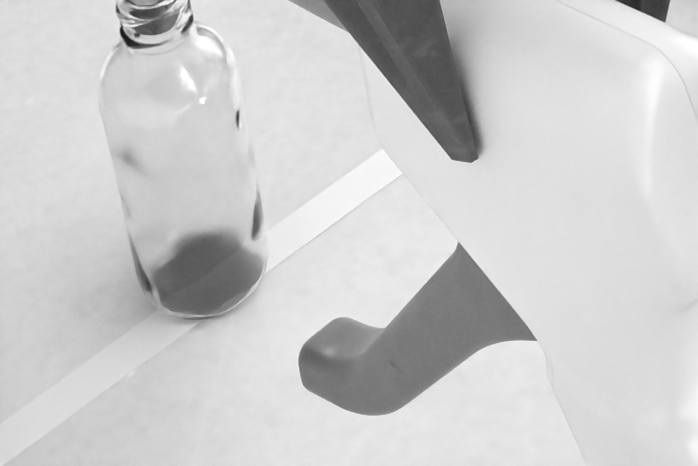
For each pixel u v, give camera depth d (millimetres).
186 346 594
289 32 681
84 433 577
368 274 605
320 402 575
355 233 617
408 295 598
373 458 560
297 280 607
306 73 667
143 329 600
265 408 576
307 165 638
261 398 578
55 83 678
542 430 559
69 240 629
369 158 637
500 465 553
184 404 580
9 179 650
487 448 557
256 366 586
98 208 636
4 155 658
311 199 628
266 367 586
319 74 666
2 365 598
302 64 670
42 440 577
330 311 597
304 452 564
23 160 655
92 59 684
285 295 603
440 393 572
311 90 661
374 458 560
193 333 597
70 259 623
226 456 566
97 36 691
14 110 671
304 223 621
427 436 562
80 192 642
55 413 583
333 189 630
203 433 572
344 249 613
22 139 662
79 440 576
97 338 601
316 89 661
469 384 573
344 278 605
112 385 587
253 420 573
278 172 638
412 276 602
